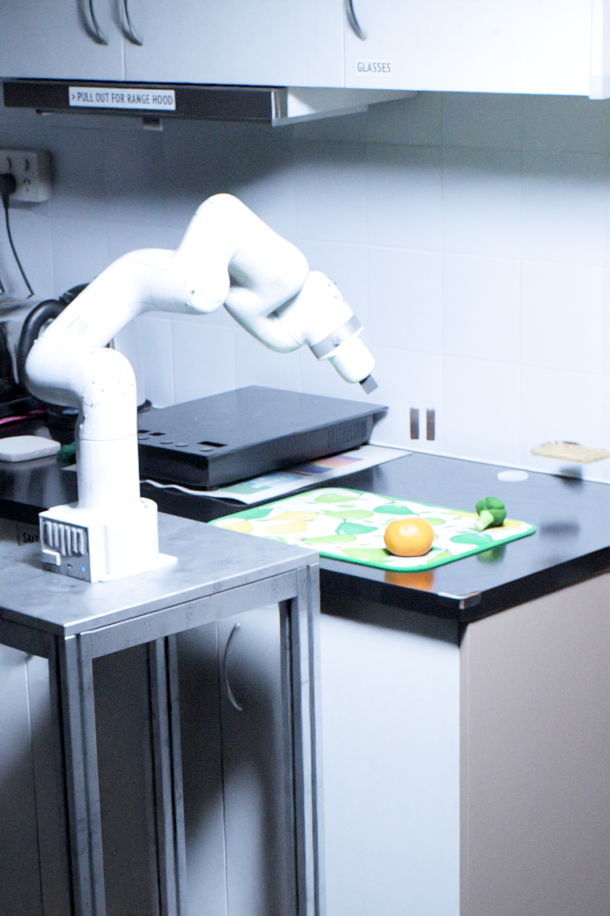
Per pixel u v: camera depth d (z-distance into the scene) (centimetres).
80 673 306.3
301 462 390.2
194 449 373.1
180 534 338.7
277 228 402.1
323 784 338.5
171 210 419.0
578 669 337.8
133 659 371.0
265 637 348.2
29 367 322.7
